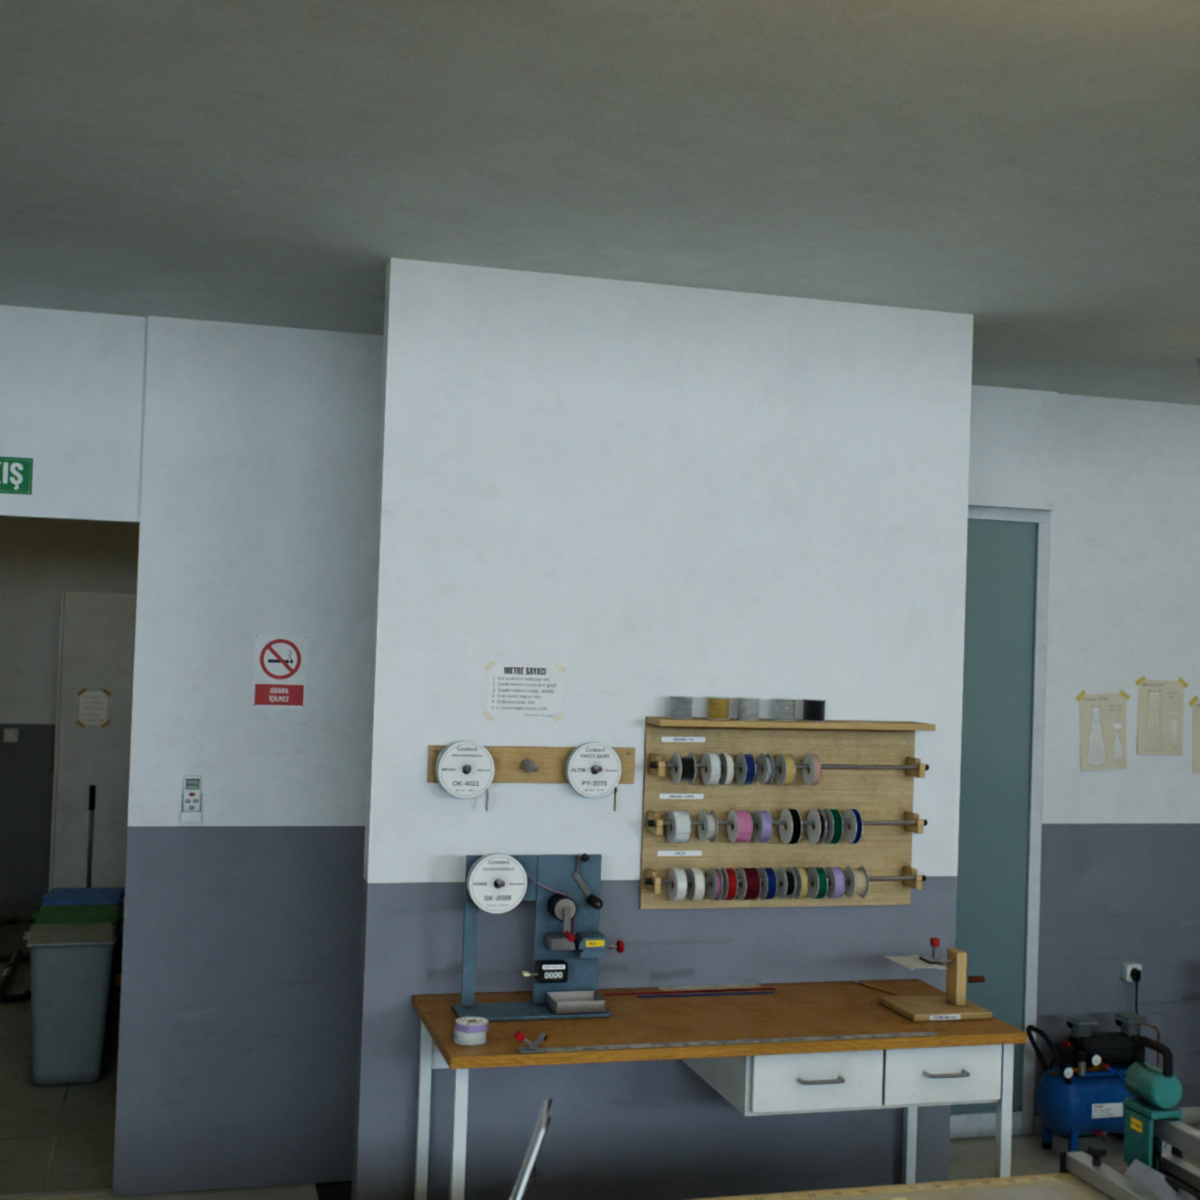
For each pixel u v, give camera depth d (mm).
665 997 4119
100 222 3802
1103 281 4061
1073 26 2390
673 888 4159
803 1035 3777
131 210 3678
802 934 4361
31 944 5977
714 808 4275
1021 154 3026
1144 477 6009
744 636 4325
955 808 4496
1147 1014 5982
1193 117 2782
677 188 3340
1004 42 2463
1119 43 2451
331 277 4328
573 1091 4174
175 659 4986
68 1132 5493
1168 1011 6008
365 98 2831
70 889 7171
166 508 4984
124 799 8409
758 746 4313
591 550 4207
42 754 9183
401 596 4065
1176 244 3663
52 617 9208
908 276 4080
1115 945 5948
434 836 4081
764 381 4351
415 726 4071
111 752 8394
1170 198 3289
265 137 3082
